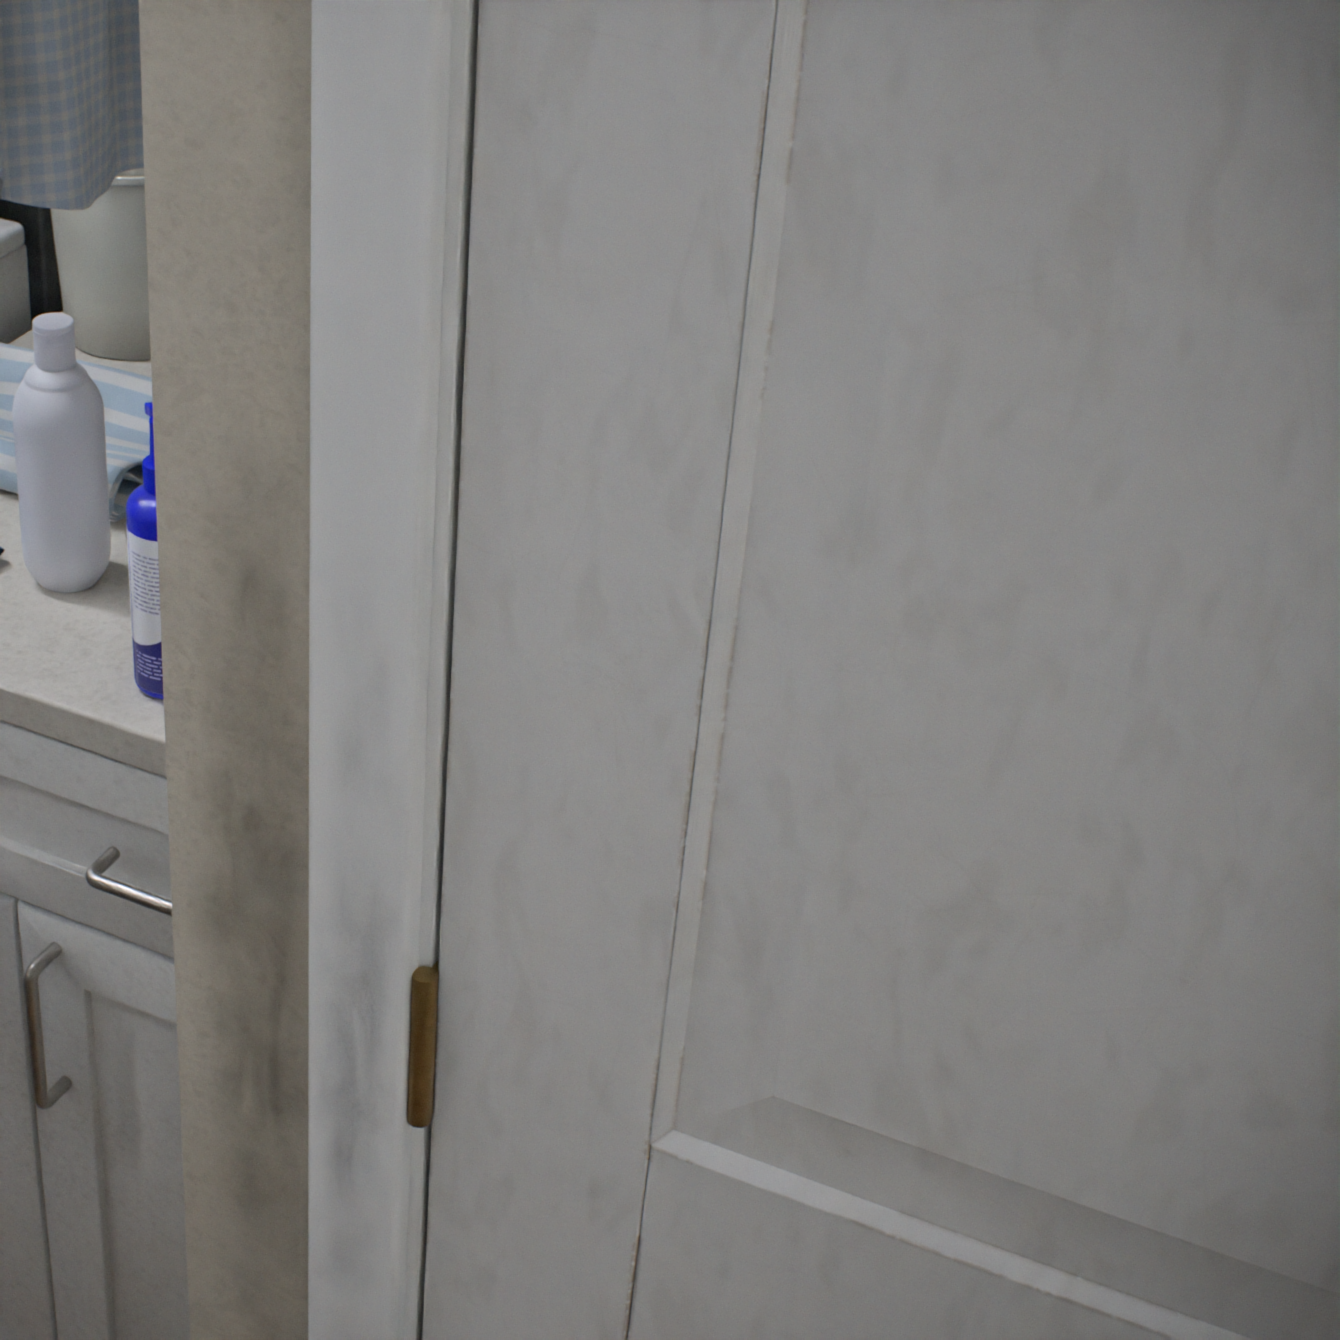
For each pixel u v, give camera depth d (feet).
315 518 2.981
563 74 2.560
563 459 2.808
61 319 4.961
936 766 2.760
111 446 5.728
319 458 2.930
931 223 2.437
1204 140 2.252
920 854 2.833
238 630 3.210
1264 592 2.448
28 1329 6.107
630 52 2.508
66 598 5.227
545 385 2.770
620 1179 3.362
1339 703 2.465
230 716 3.298
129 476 5.563
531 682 2.999
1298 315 2.288
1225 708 2.536
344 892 3.285
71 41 4.951
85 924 5.196
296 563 3.099
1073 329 2.415
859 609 2.709
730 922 3.052
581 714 2.983
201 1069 3.715
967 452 2.544
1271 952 2.653
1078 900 2.751
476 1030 3.359
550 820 3.096
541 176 2.636
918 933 2.892
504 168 2.654
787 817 2.914
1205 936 2.687
